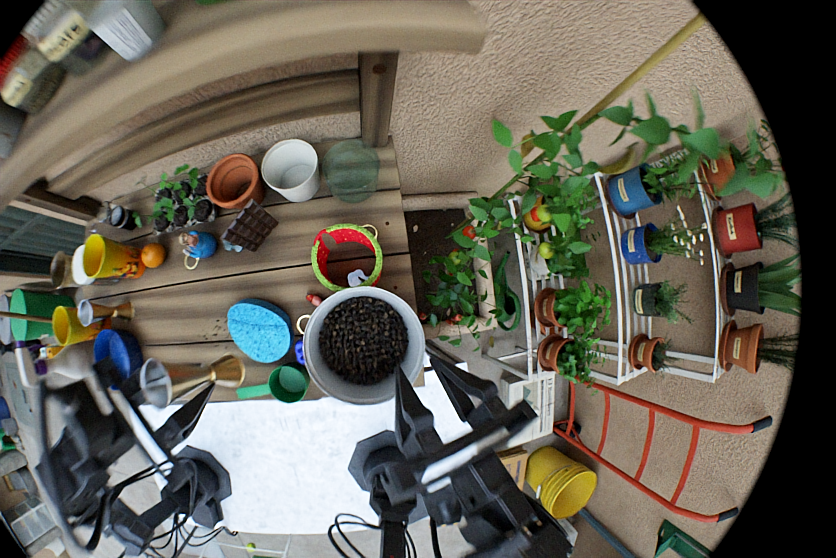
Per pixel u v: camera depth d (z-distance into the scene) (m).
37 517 0.921
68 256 0.356
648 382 0.719
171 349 0.452
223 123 0.348
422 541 1.226
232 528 0.617
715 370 0.335
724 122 0.210
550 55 0.255
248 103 0.318
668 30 0.114
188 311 0.455
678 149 0.408
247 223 0.371
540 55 0.260
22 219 0.487
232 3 0.093
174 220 0.425
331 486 0.628
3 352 0.846
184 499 0.489
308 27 0.092
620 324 0.588
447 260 0.514
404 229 0.462
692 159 0.104
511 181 0.437
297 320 0.456
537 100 0.371
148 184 0.489
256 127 0.381
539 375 0.831
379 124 0.393
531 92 0.351
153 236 0.460
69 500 0.097
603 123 0.400
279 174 0.445
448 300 0.581
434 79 0.341
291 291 0.457
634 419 0.768
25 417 1.208
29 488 1.021
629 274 0.835
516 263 1.287
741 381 0.289
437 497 0.224
